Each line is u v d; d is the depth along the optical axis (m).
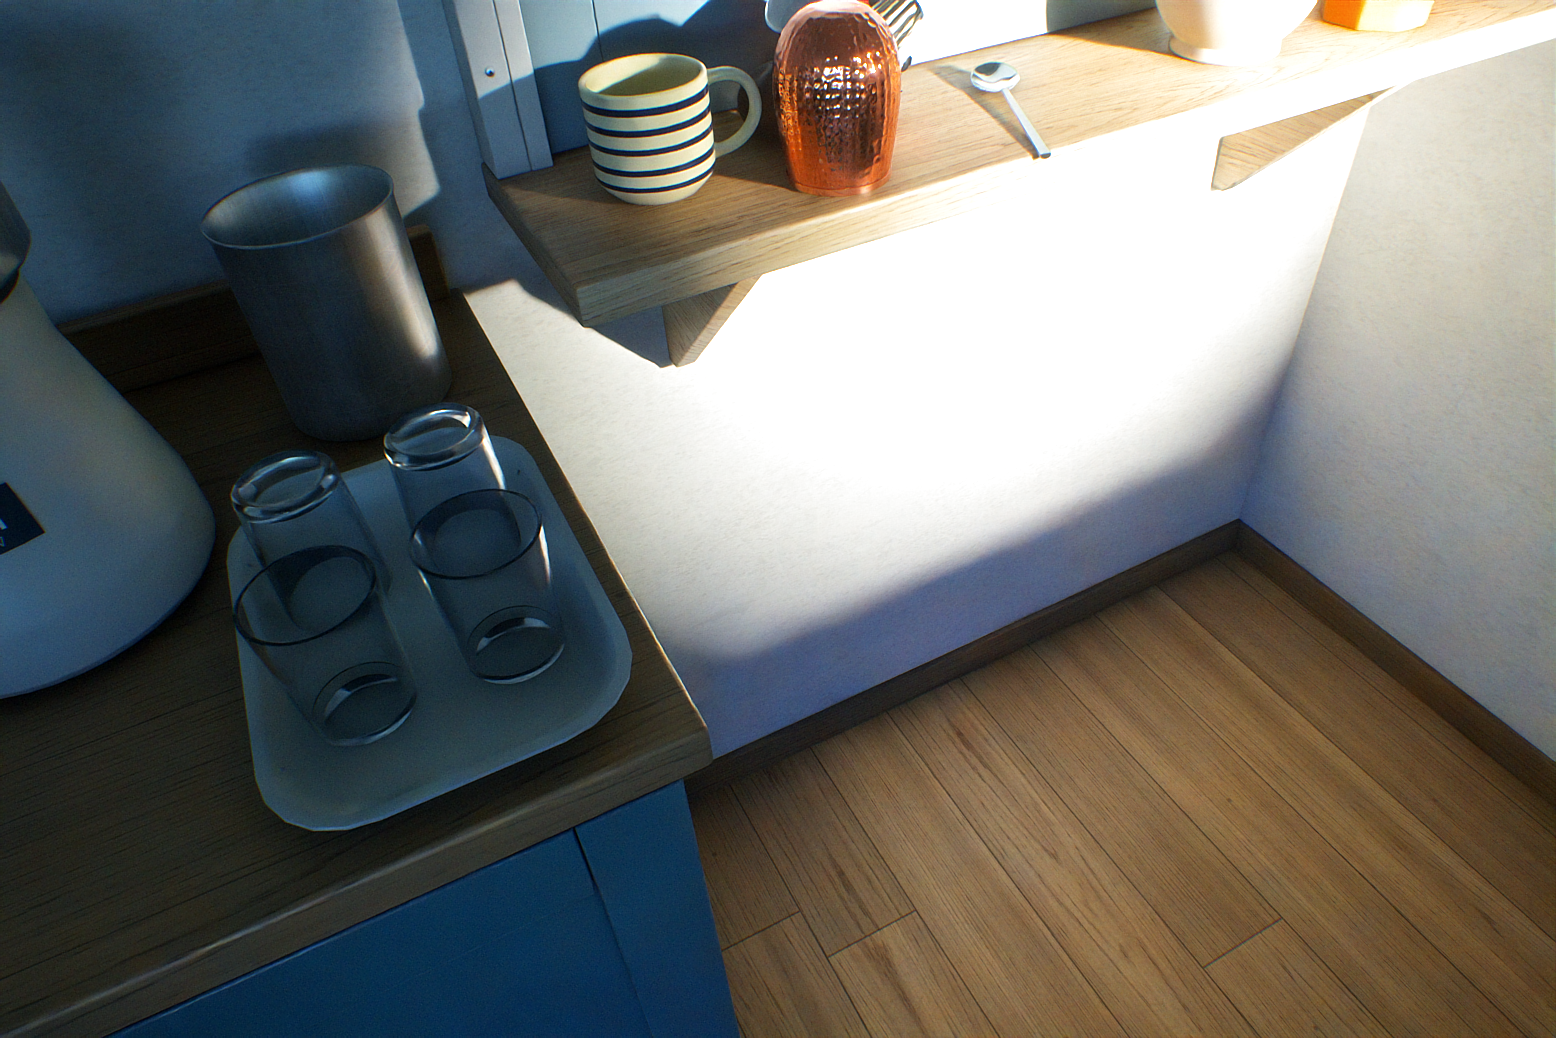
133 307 0.737
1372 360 1.404
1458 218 1.224
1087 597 1.650
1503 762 1.419
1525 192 1.143
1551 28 0.948
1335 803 1.402
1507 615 1.349
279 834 0.467
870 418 1.197
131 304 0.740
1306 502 1.603
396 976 0.508
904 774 1.488
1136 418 1.441
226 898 0.444
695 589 1.233
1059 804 1.433
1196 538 1.722
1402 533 1.458
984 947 1.288
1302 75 0.843
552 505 0.597
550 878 0.518
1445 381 1.315
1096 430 1.414
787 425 1.143
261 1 0.688
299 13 0.702
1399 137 1.255
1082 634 1.662
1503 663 1.379
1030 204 1.114
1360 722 1.497
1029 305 1.207
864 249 1.048
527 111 0.764
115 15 0.655
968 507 1.383
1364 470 1.480
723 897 1.364
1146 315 1.317
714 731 1.420
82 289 0.741
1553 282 1.149
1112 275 1.242
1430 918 1.272
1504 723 1.406
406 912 0.481
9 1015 0.410
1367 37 0.903
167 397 0.753
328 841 0.463
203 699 0.531
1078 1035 1.200
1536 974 1.210
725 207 0.721
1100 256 1.213
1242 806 1.409
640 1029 0.679
